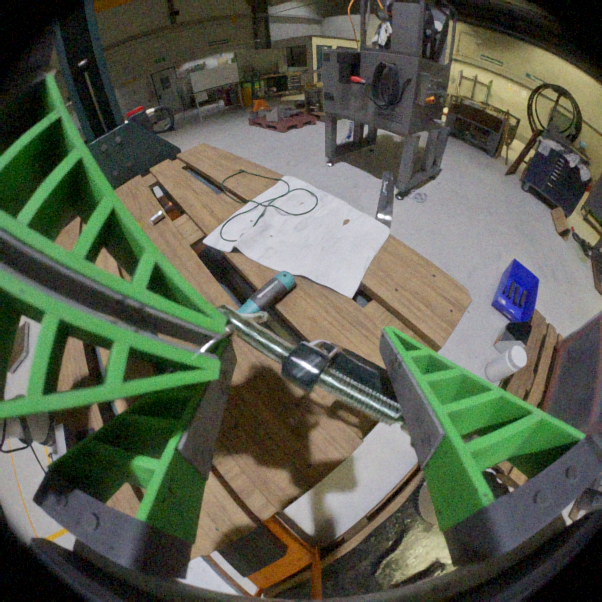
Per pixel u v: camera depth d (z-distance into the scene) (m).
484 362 1.232
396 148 3.050
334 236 0.468
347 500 0.887
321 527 0.806
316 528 0.804
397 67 1.172
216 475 0.245
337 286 0.398
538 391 0.930
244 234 0.448
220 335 0.051
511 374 1.054
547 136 1.883
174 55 4.799
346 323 0.361
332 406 0.312
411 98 1.308
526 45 2.110
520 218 2.123
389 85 1.253
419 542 0.609
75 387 0.295
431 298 0.378
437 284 0.394
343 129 3.561
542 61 2.118
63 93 2.904
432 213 2.075
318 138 3.265
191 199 0.593
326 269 0.422
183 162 0.822
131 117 0.880
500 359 1.060
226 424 0.281
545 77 2.494
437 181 2.471
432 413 0.051
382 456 1.007
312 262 0.432
